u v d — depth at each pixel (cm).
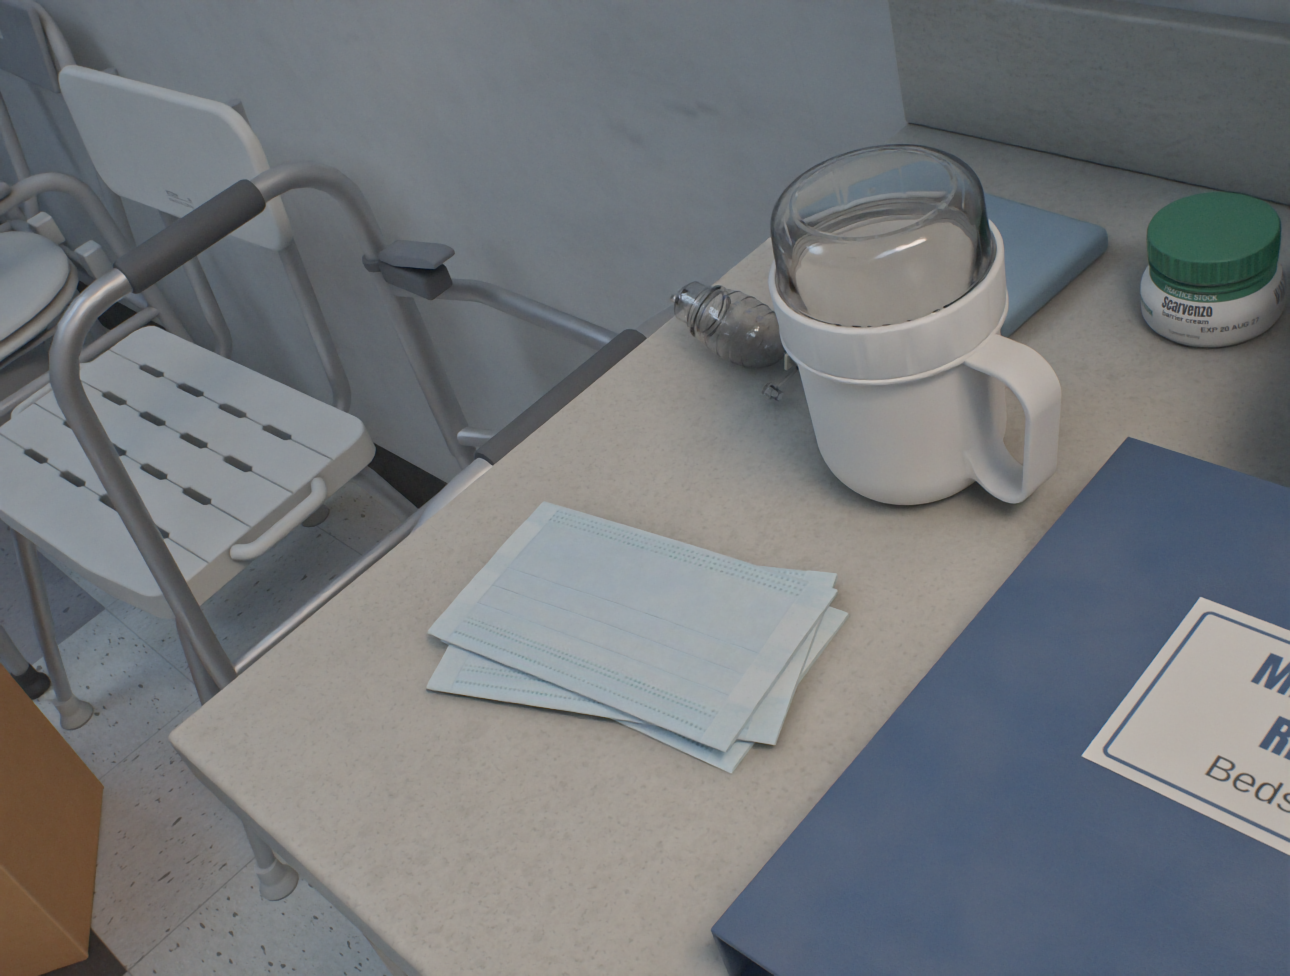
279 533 156.0
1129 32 79.6
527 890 59.1
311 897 173.8
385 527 221.7
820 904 51.2
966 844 51.5
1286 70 74.5
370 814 64.1
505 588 70.9
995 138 91.3
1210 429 68.7
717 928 51.5
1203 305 71.2
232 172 153.3
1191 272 70.2
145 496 165.7
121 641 217.4
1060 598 58.7
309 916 171.8
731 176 116.5
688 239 126.5
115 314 281.0
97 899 181.8
